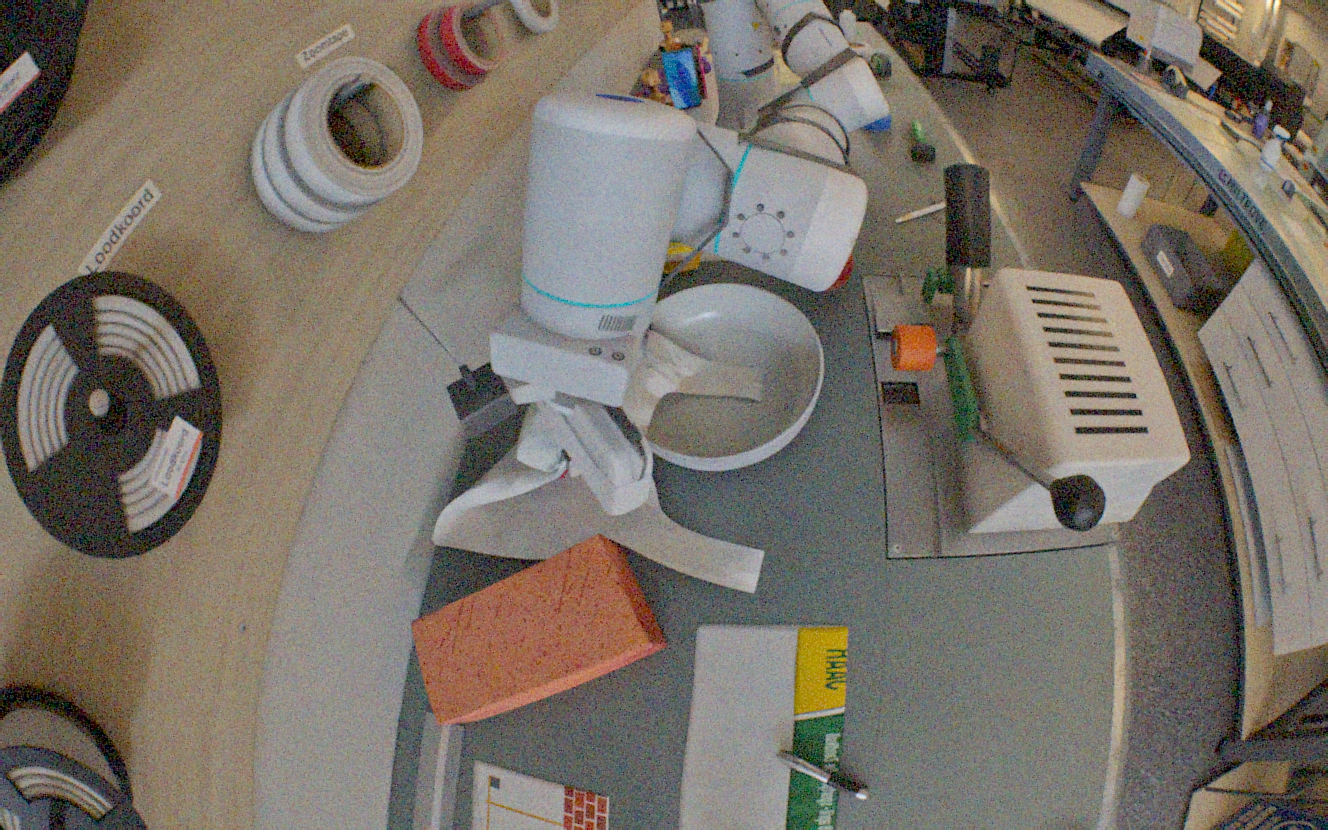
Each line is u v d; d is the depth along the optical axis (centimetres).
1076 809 20.7
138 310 13.2
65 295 7.7
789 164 28.4
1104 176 189.2
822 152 32.1
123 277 11.7
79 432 9.1
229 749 16.4
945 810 26.1
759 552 44.1
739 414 51.9
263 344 26.9
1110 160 197.8
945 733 30.6
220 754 15.3
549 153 21.4
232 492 23.7
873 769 30.5
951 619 36.4
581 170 21.4
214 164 19.1
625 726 37.0
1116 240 147.5
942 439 46.3
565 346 27.9
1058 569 35.5
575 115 19.6
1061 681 29.4
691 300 57.5
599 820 31.6
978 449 39.3
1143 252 134.7
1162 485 101.9
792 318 53.1
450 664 36.6
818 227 28.5
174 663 14.8
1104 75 109.9
